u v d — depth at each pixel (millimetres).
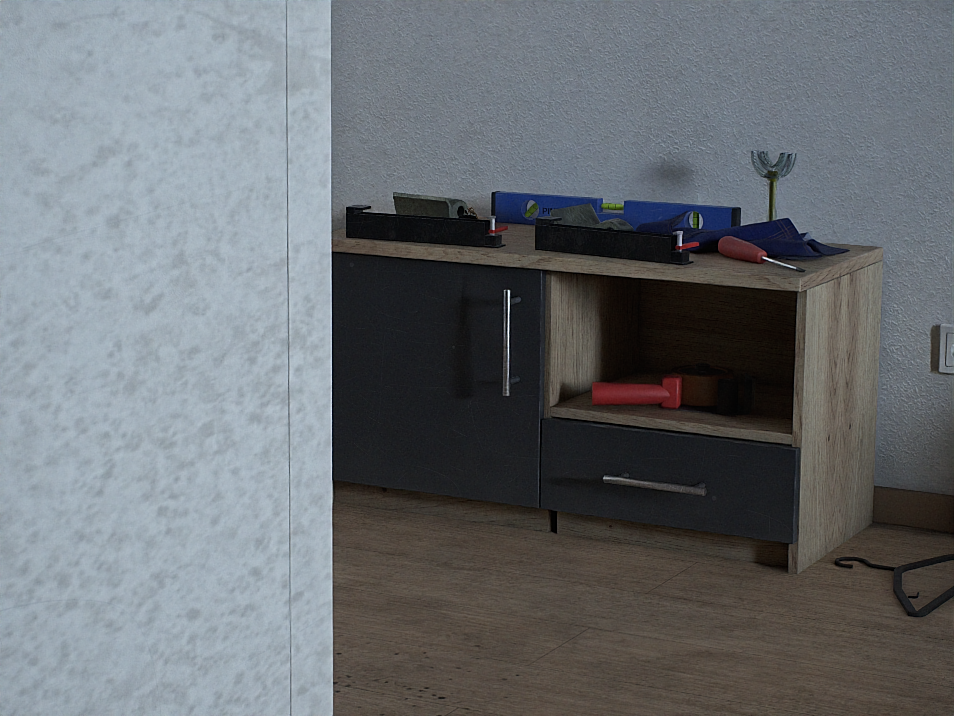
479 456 3773
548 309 3692
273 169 735
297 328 756
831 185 3831
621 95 3981
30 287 641
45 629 661
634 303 3973
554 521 3862
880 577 3553
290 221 746
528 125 4074
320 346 768
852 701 2991
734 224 3844
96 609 680
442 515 3881
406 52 4165
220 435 725
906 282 3797
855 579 3541
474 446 3775
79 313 660
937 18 3704
